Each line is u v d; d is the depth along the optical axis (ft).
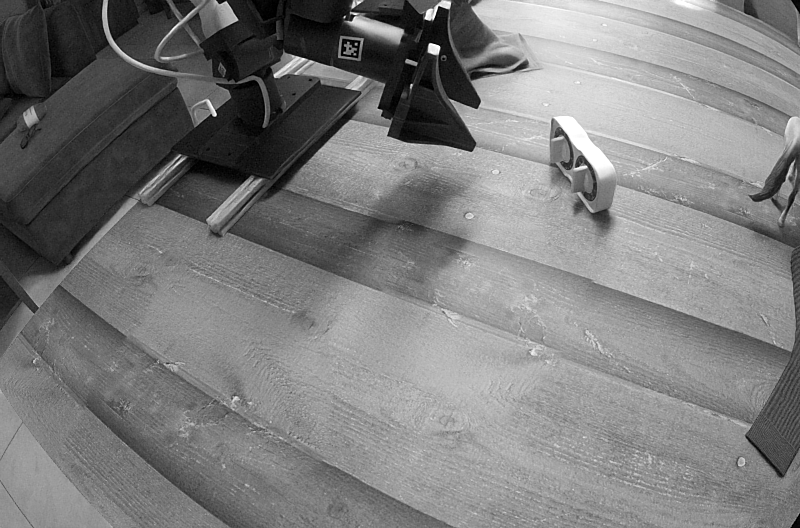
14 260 6.027
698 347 1.361
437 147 2.106
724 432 1.172
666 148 1.949
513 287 1.601
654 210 1.734
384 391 1.426
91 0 9.897
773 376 1.236
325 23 1.482
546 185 1.882
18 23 5.535
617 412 1.283
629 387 1.323
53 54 6.403
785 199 1.683
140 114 5.910
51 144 5.117
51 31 6.018
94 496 1.268
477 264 1.679
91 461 1.349
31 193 4.785
